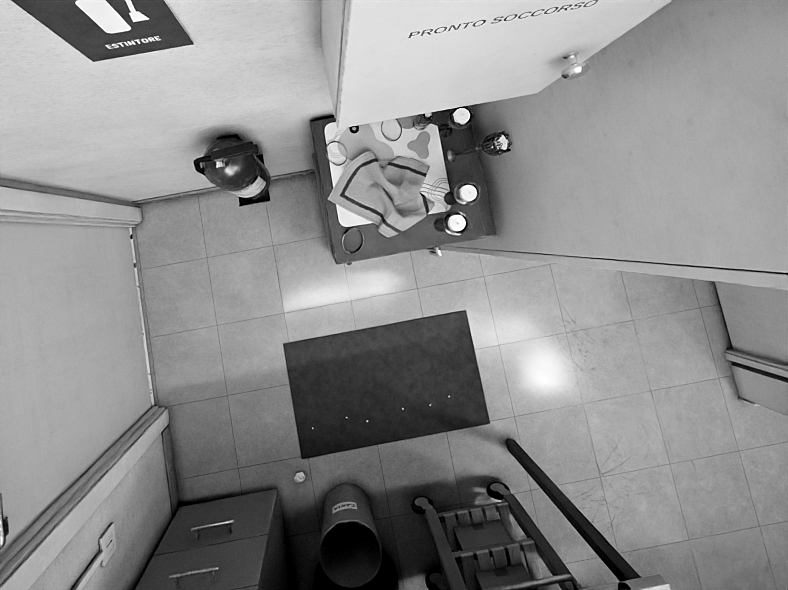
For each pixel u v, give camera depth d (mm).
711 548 1951
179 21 599
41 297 1409
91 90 773
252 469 2005
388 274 2101
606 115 710
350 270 2104
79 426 1483
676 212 604
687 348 2050
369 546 1819
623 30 521
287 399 2039
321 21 661
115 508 1506
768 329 1853
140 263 2117
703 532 1959
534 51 538
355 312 2082
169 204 2148
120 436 1723
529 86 700
